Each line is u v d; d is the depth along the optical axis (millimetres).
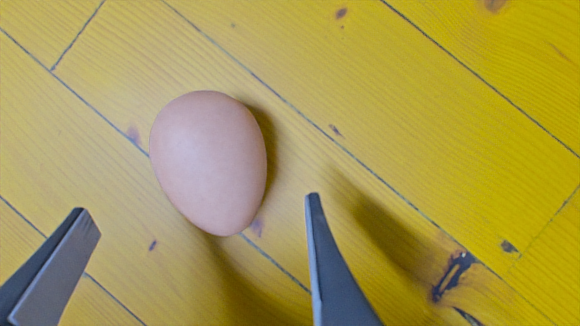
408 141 153
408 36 152
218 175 117
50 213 163
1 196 164
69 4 162
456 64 151
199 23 158
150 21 159
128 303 161
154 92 159
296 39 155
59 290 94
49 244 96
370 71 153
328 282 80
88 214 110
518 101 150
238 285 158
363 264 154
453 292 152
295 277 156
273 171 156
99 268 162
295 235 156
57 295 93
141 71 160
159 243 160
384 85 153
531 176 149
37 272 89
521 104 150
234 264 158
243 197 123
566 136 148
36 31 163
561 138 149
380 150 153
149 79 159
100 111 161
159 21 159
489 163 151
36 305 85
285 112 156
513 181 150
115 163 161
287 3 155
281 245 156
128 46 160
